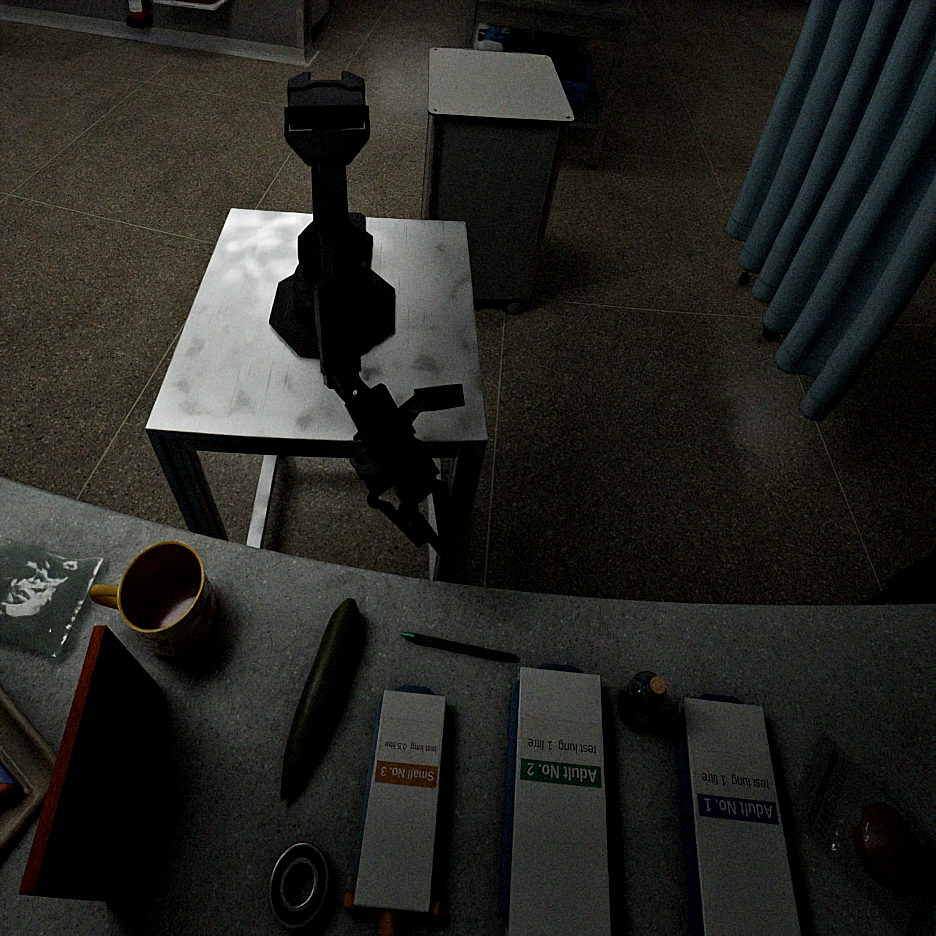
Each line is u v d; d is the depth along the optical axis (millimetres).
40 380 1534
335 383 548
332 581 586
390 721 457
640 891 372
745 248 1994
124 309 1836
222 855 368
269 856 372
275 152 2817
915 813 415
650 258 2442
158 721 441
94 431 1435
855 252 1375
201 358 797
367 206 2554
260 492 1270
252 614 541
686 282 2322
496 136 1737
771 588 1264
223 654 502
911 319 2177
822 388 1406
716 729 467
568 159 3083
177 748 426
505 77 1927
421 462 505
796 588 1263
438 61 1976
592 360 1931
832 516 1438
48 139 2608
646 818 417
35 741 398
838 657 541
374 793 407
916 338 2081
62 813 287
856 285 1428
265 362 812
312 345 845
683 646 553
